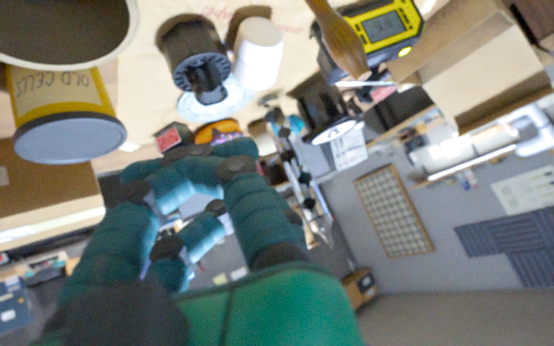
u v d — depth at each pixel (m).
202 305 0.062
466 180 2.387
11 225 0.342
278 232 0.084
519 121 1.450
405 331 2.480
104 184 2.408
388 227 3.111
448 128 2.471
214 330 0.057
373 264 3.480
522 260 2.254
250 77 0.344
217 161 0.120
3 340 1.720
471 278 2.617
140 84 0.357
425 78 0.675
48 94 0.238
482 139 2.280
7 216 0.319
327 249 3.500
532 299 2.140
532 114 1.287
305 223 3.418
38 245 1.581
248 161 0.117
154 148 0.550
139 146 0.514
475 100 0.650
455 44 0.616
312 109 0.539
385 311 3.013
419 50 0.539
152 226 0.105
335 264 3.483
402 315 2.776
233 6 0.302
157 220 0.110
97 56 0.176
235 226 0.095
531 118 1.304
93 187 0.375
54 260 1.605
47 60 0.164
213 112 0.496
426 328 2.387
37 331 1.817
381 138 2.316
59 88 0.243
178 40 0.291
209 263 2.651
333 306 0.066
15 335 1.780
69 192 0.359
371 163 3.160
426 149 2.659
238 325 0.058
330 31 0.215
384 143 2.639
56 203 0.348
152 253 0.131
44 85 0.239
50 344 0.060
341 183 3.572
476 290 2.601
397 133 2.360
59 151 0.275
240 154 0.131
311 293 0.064
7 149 0.340
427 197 2.759
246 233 0.087
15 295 1.635
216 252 2.725
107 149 0.310
